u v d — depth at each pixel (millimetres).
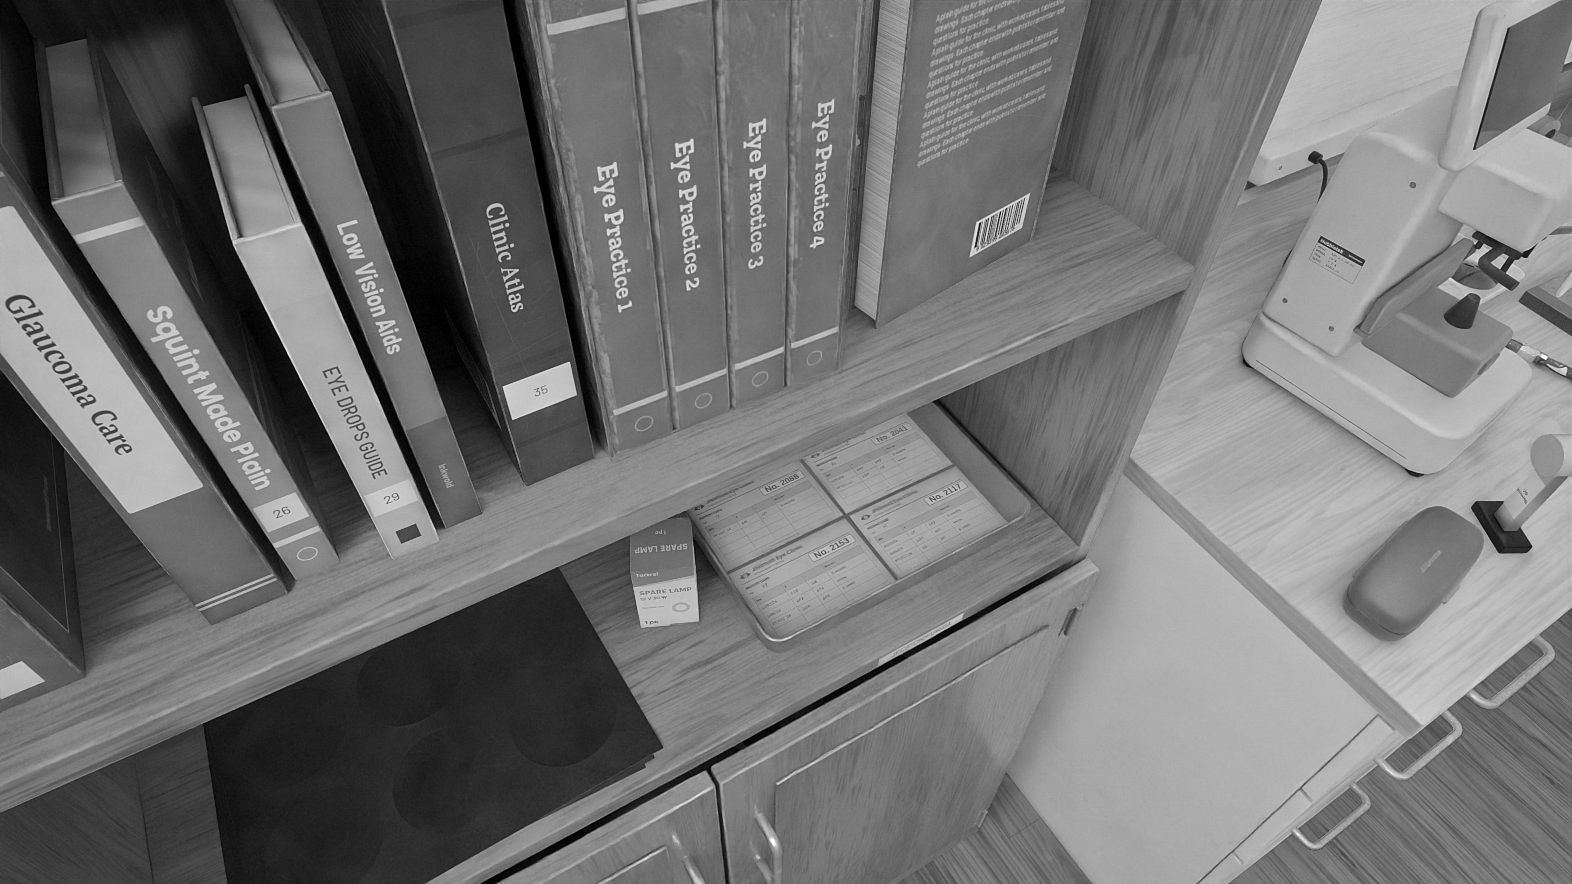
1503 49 734
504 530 475
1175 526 952
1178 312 660
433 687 760
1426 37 1189
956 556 829
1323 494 937
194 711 415
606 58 351
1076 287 612
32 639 388
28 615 385
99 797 636
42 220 296
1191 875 1162
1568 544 898
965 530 871
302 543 440
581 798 704
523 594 821
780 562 845
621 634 800
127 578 453
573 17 334
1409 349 943
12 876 497
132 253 316
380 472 421
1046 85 545
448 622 801
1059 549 864
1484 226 827
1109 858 1330
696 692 765
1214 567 924
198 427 372
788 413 532
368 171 574
